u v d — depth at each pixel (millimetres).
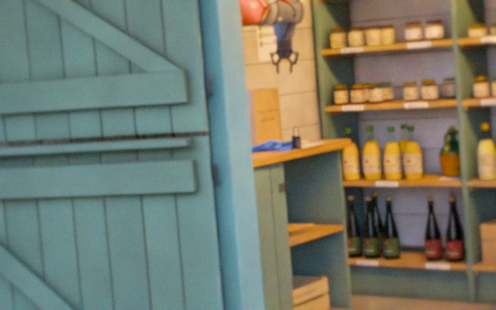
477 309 5713
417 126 6274
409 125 6301
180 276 3534
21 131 3724
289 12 5155
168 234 3533
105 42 3535
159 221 3538
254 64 5848
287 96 6041
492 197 6011
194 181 3461
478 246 5872
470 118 5821
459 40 5713
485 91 5720
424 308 5825
